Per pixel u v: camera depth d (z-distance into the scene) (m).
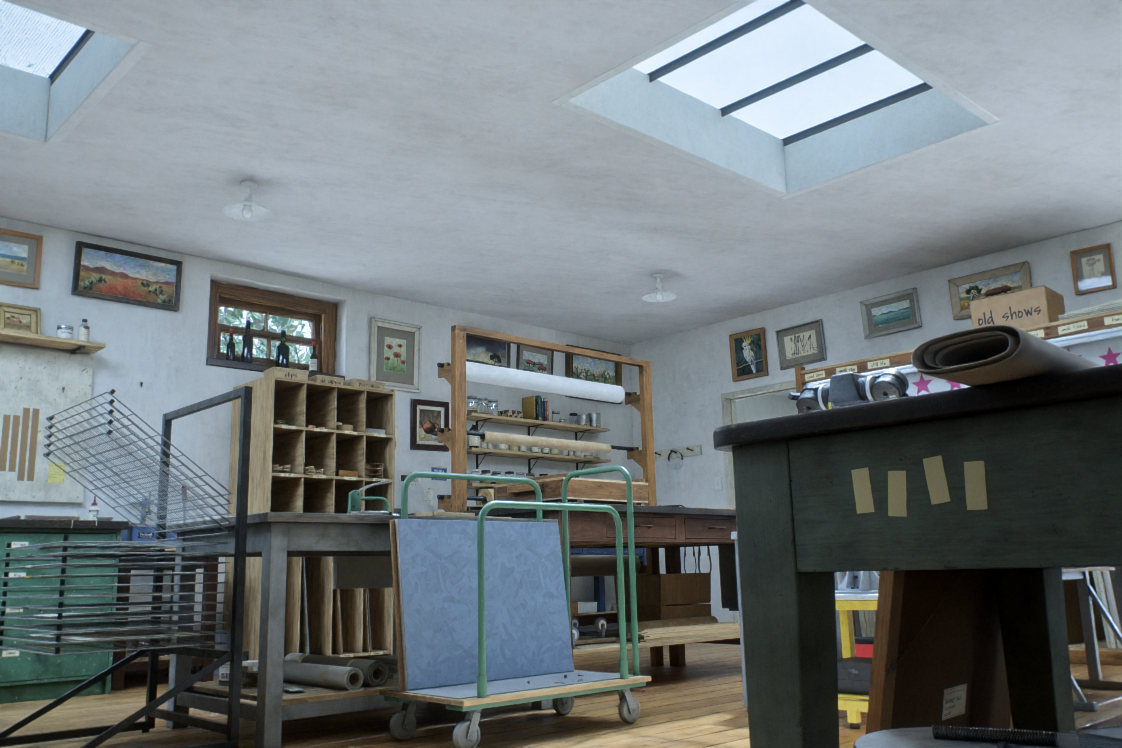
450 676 3.526
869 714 1.618
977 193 5.855
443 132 4.876
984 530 1.082
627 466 9.225
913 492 1.148
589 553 8.204
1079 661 5.469
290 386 6.467
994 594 1.860
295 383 6.372
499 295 7.742
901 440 1.167
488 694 3.249
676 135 5.129
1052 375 1.031
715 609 8.392
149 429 6.235
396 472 7.455
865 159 5.427
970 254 7.003
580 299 7.906
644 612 5.474
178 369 6.425
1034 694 1.769
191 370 6.483
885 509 1.171
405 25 3.920
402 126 4.802
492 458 8.120
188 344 6.498
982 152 5.268
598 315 8.416
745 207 5.988
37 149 4.955
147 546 3.647
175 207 5.772
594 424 8.778
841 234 6.520
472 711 3.203
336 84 4.377
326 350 7.355
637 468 9.253
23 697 4.867
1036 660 1.771
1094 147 5.238
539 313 8.304
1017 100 4.687
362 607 6.397
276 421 6.244
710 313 8.436
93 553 3.090
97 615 3.348
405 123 4.771
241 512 3.402
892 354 6.529
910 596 1.657
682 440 8.887
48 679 4.929
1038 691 1.764
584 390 5.998
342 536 3.622
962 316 7.029
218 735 3.651
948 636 1.755
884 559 1.165
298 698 3.403
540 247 6.637
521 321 8.555
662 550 8.906
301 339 7.253
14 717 4.292
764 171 5.658
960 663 1.790
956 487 1.111
